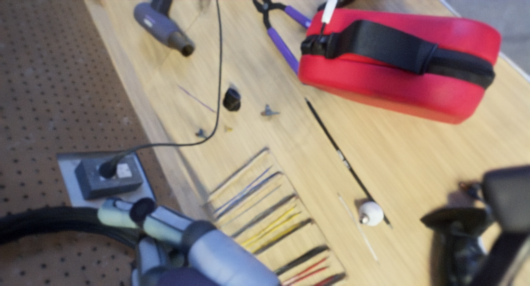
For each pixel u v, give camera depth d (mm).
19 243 452
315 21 326
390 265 511
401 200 503
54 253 475
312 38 321
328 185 574
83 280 480
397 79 271
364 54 242
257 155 665
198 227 150
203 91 757
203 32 759
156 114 858
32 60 678
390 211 512
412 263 493
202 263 133
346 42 256
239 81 694
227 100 649
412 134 495
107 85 801
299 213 595
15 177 504
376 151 526
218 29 731
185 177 785
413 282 492
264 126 655
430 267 479
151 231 160
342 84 302
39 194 513
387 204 515
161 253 155
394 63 247
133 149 583
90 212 469
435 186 476
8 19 705
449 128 466
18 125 562
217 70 732
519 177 80
